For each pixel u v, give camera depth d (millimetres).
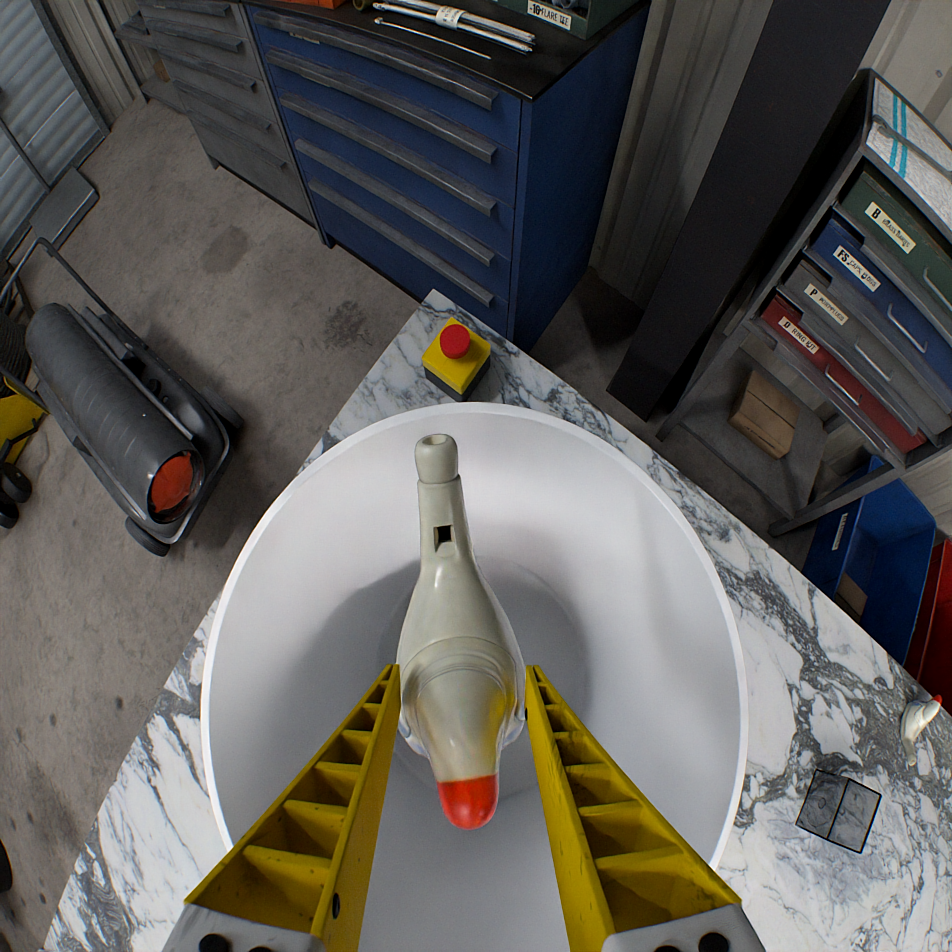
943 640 1203
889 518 1280
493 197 932
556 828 84
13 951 775
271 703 282
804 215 727
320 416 1509
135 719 1208
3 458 1231
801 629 560
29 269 1769
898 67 539
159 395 1244
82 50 1607
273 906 60
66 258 1767
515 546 511
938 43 434
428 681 133
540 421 257
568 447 268
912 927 396
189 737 513
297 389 1536
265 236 1736
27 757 1113
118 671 1249
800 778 501
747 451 1316
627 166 1243
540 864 327
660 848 65
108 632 1284
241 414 1510
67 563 1343
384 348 1580
